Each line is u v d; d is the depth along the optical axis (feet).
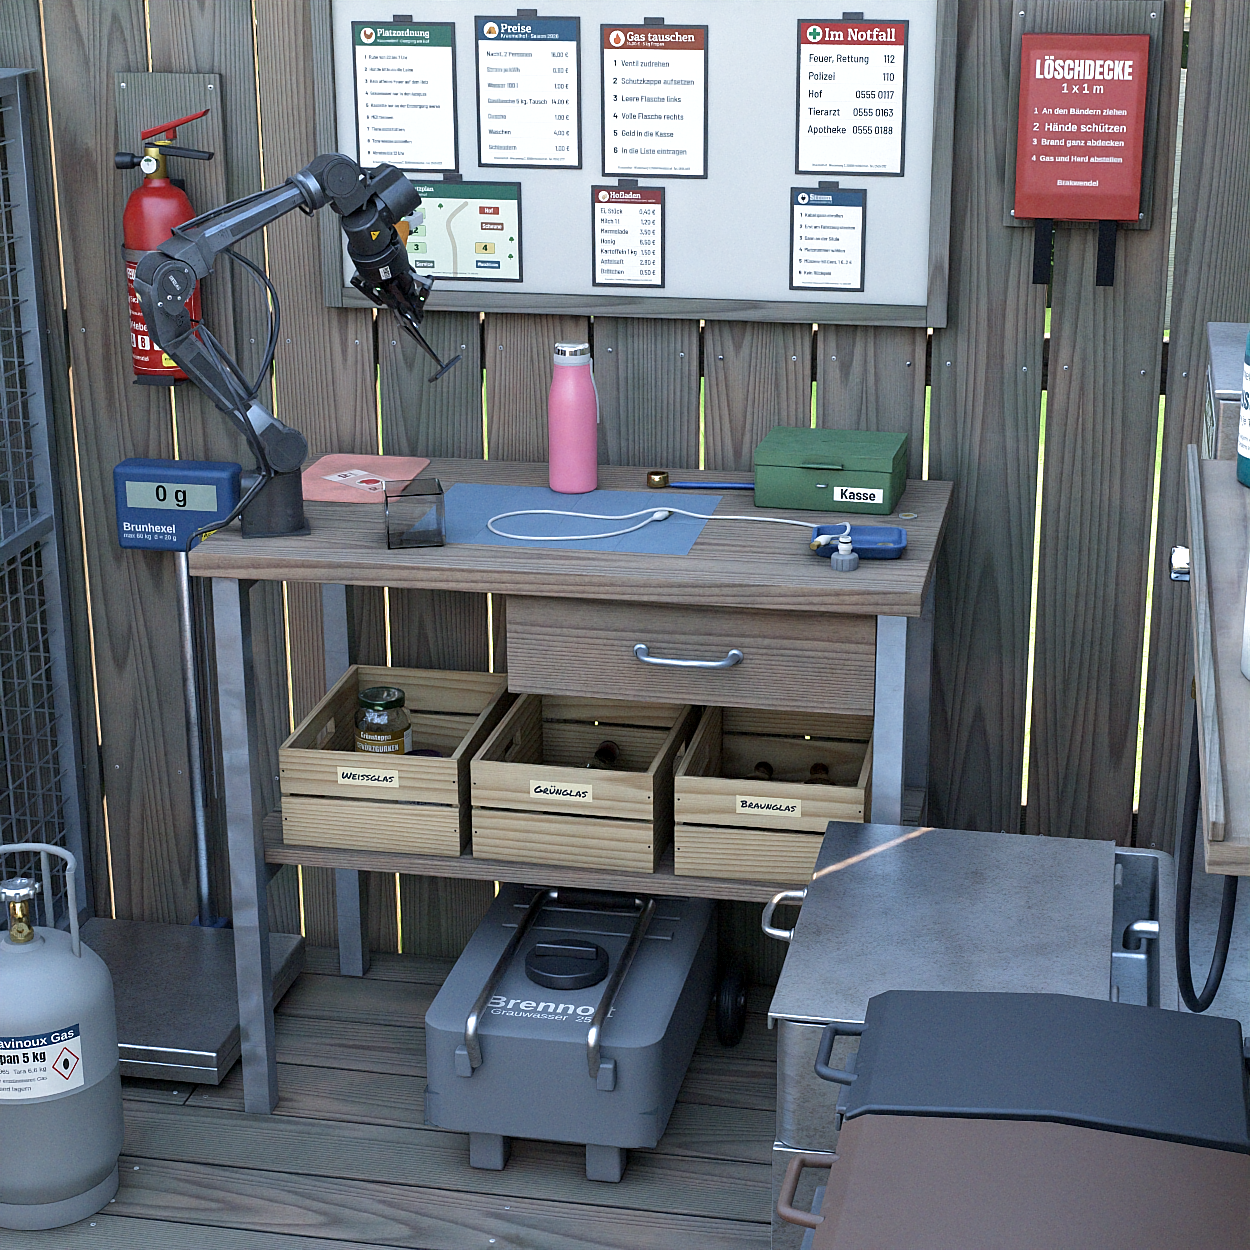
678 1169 11.382
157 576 13.142
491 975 11.315
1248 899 9.061
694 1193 11.184
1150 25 11.190
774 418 12.180
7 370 12.938
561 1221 10.973
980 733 12.483
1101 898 9.798
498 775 11.297
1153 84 11.268
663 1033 11.026
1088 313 11.706
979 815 12.624
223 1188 11.254
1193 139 11.355
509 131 11.927
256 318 12.568
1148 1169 7.485
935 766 12.588
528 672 10.857
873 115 11.552
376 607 12.940
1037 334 11.785
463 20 11.811
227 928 13.513
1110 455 11.900
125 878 13.778
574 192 11.968
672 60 11.660
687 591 10.491
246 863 11.462
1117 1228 7.164
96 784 13.624
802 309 11.883
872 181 11.660
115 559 13.161
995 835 10.404
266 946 11.678
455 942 13.484
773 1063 12.338
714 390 12.196
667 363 12.203
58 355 12.852
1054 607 12.197
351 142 12.114
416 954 13.557
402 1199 11.155
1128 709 12.287
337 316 12.472
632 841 11.253
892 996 8.618
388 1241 10.829
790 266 11.859
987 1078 8.010
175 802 13.559
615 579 10.540
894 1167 7.521
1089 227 11.530
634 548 10.916
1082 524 12.036
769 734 12.718
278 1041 12.590
